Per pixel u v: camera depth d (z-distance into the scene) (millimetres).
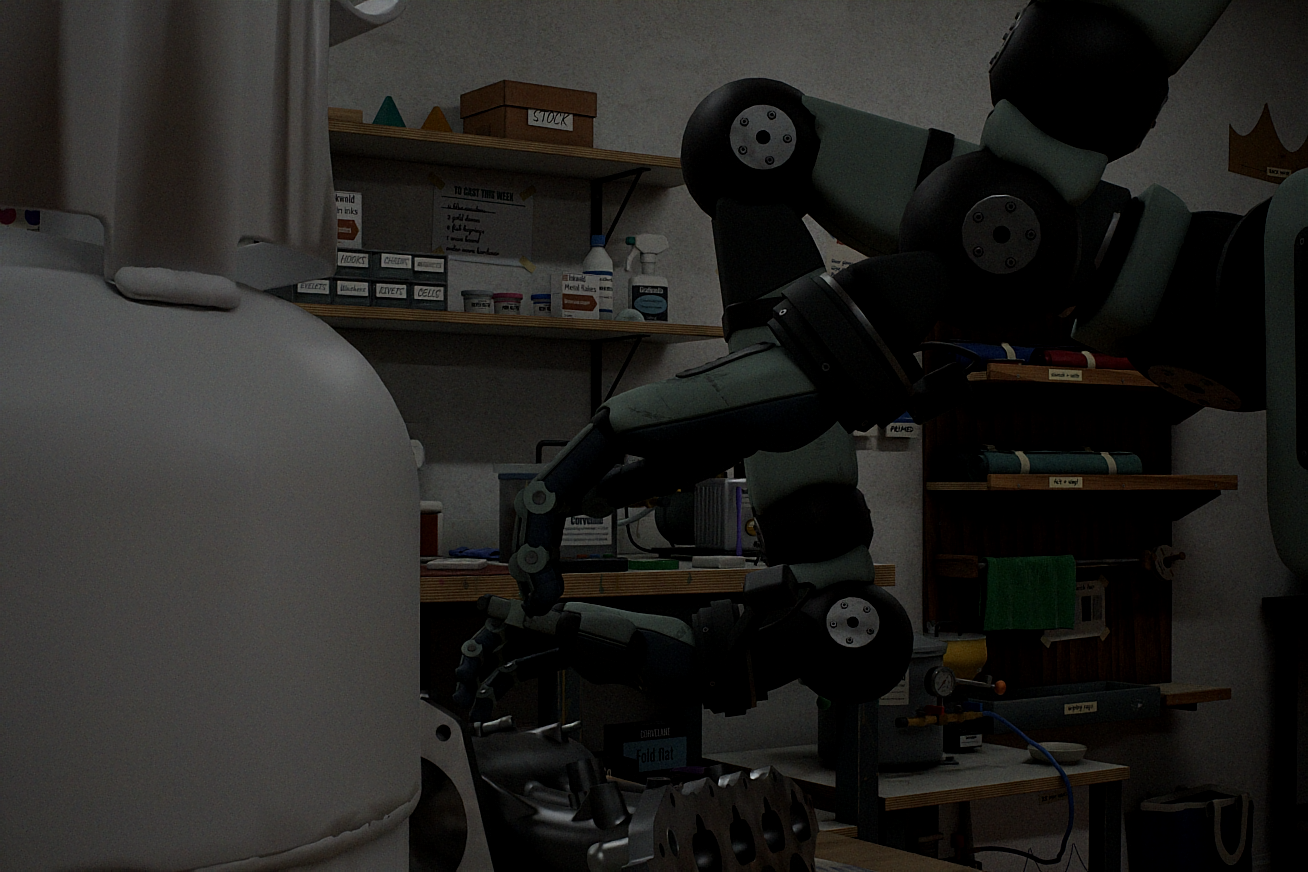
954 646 3672
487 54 3467
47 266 270
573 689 2808
